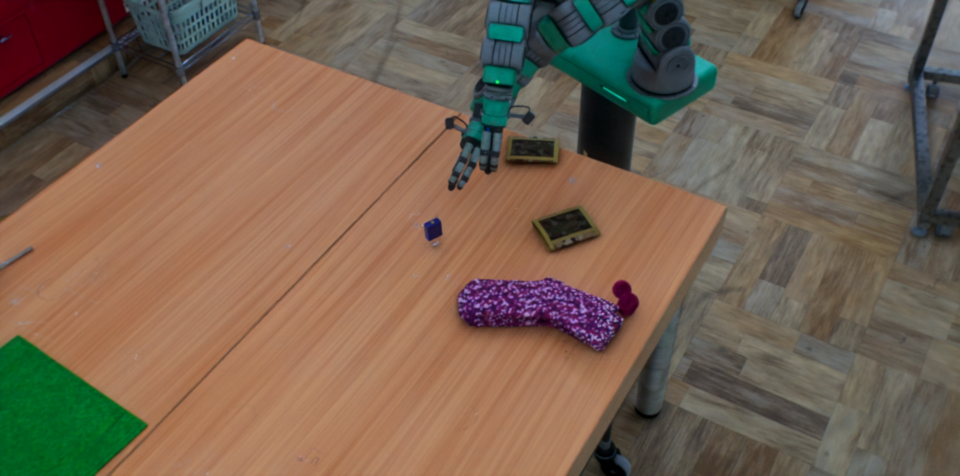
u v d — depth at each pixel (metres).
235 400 1.984
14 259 2.279
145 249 2.301
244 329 2.118
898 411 2.856
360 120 2.634
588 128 2.889
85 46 4.151
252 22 4.440
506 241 2.292
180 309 2.164
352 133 2.595
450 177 2.254
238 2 4.566
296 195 2.424
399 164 2.500
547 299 2.076
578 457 1.883
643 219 2.334
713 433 2.817
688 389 2.930
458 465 1.863
